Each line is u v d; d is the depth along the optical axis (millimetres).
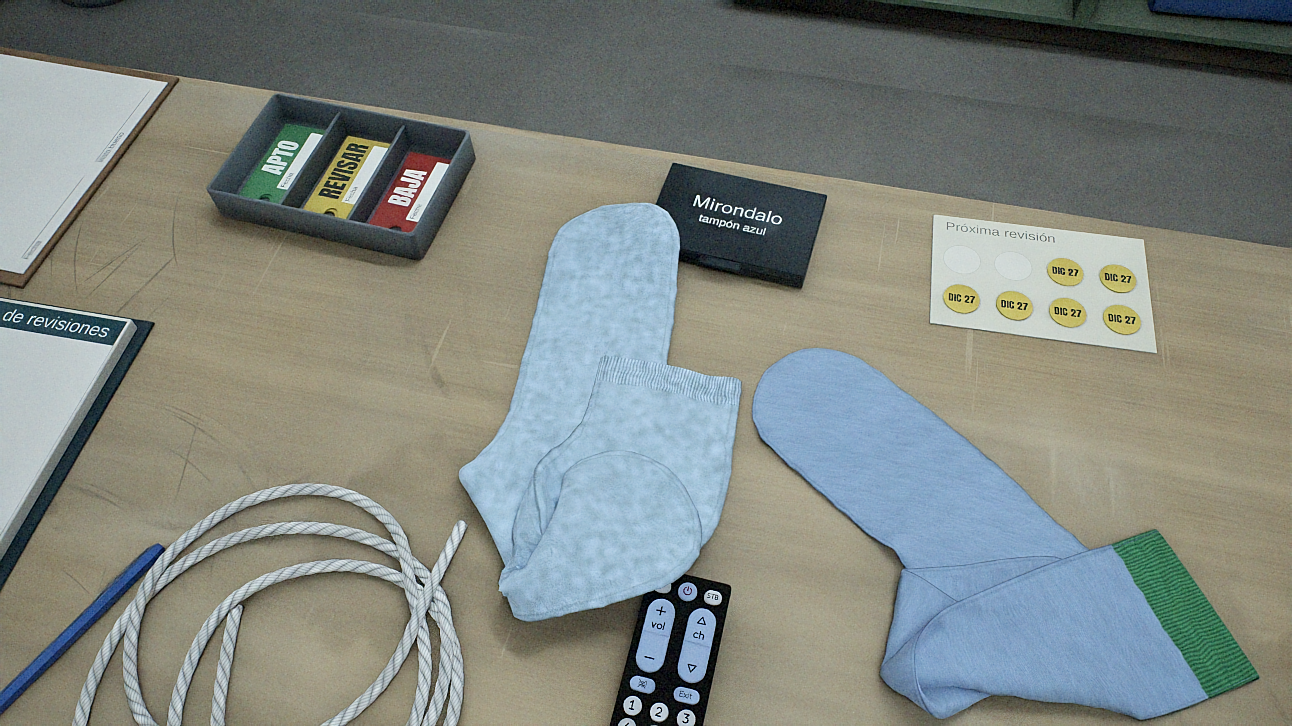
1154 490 598
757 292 689
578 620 564
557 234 712
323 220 703
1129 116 2026
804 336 667
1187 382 639
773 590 570
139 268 716
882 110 2056
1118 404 631
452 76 2150
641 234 694
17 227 735
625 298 681
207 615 571
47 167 768
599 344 658
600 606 538
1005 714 529
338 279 705
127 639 554
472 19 2255
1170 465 607
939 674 525
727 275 698
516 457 607
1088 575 557
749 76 2124
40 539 600
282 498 611
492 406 644
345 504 608
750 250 690
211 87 821
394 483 615
